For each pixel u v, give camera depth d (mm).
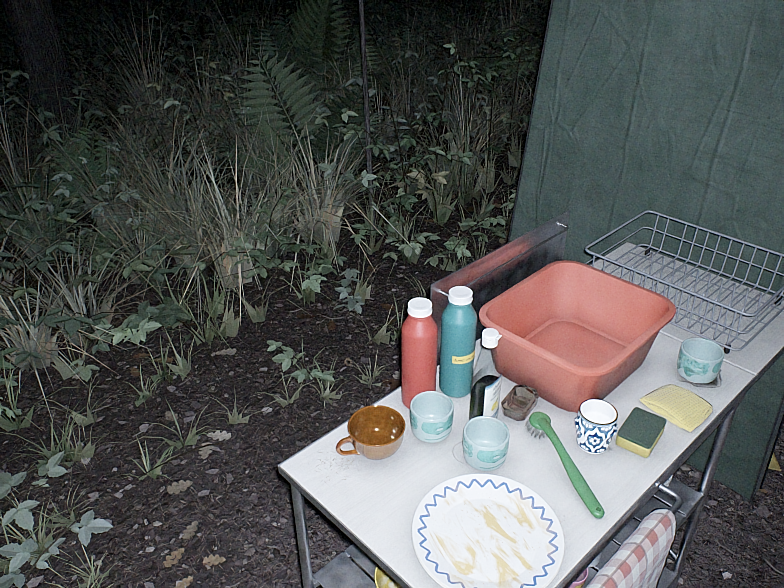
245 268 3313
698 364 1462
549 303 1672
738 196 1940
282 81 3886
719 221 2007
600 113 2157
